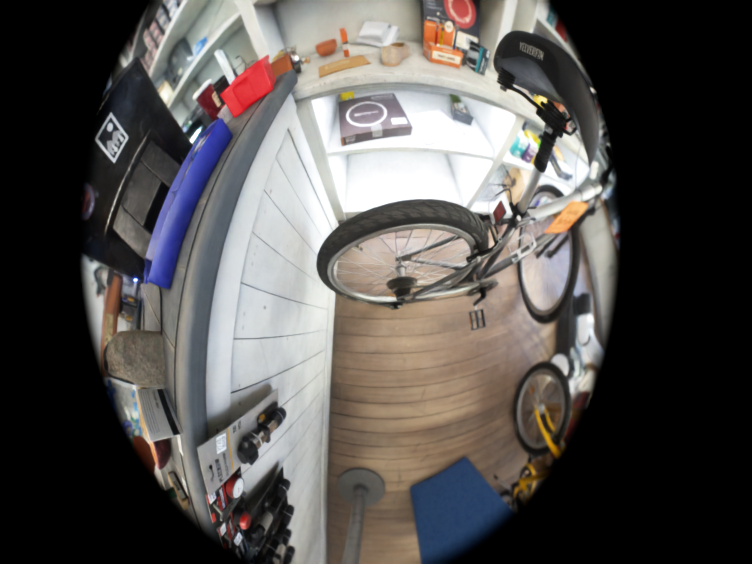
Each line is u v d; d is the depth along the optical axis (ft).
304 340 1.714
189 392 0.270
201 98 0.907
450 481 0.975
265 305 1.070
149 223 0.601
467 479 0.794
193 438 0.190
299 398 1.394
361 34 1.701
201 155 0.575
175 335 0.337
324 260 1.526
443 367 2.237
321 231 2.497
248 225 0.869
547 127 0.202
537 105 0.278
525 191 0.645
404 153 3.798
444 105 2.274
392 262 3.193
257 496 0.361
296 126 1.505
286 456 0.882
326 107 2.068
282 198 1.361
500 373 1.764
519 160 1.556
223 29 0.920
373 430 2.044
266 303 1.085
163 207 0.542
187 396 0.255
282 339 1.256
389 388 2.324
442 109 2.224
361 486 1.461
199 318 0.417
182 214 0.510
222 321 0.604
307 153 1.845
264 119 0.849
